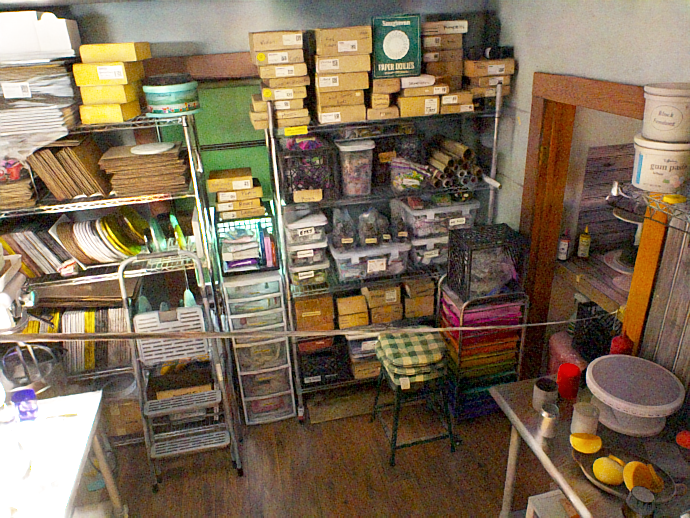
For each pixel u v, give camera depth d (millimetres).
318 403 3404
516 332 2814
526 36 2599
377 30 2455
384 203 3302
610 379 1880
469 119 3194
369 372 3221
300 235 2803
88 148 2509
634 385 1843
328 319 3005
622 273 2716
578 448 1701
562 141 2607
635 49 1916
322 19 2789
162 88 2301
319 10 2768
